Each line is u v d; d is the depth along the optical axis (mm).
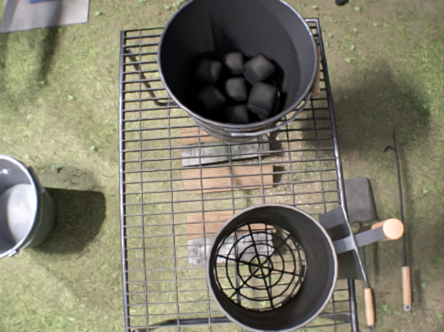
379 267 1246
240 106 807
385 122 1351
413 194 1297
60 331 1196
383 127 1347
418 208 1287
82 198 1289
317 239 601
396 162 1307
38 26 1421
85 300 1219
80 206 1283
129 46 908
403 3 1458
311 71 672
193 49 799
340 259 648
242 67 826
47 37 1417
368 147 1331
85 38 1415
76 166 1312
